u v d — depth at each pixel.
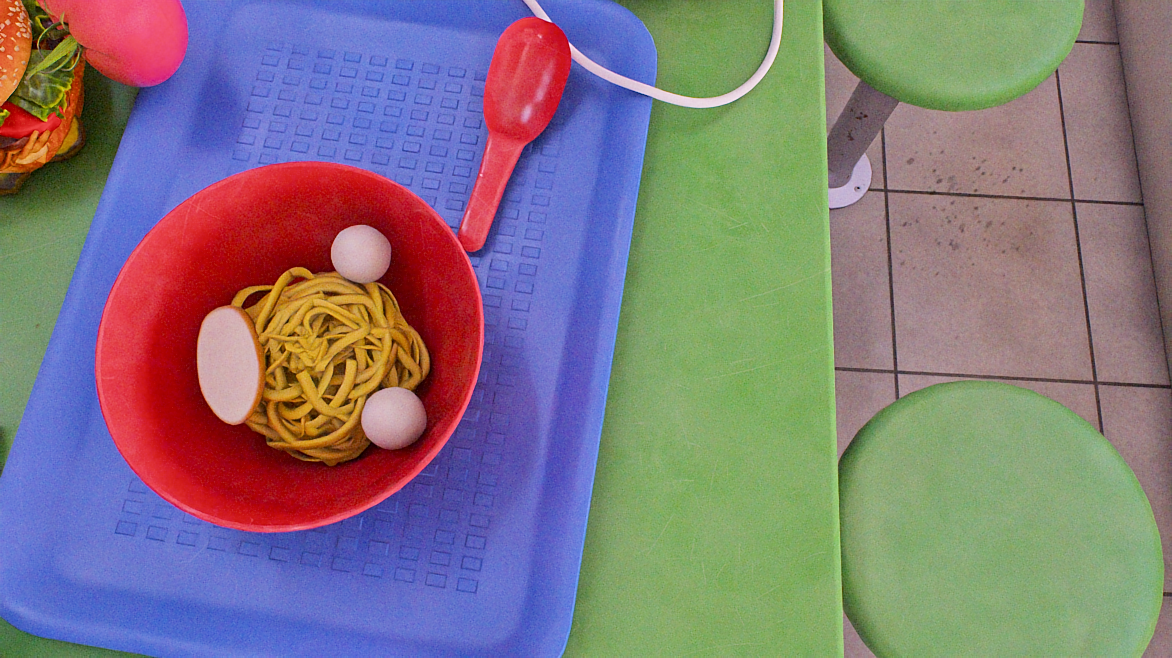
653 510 0.443
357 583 0.425
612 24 0.505
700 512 0.443
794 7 0.534
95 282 0.454
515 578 0.427
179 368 0.418
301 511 0.377
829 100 1.371
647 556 0.436
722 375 0.465
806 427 0.457
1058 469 0.755
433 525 0.434
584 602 0.429
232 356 0.401
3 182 0.478
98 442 0.444
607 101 0.506
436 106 0.504
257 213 0.425
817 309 0.476
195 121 0.499
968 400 0.771
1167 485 1.197
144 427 0.386
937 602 0.721
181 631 0.404
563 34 0.482
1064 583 0.727
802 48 0.525
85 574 0.425
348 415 0.408
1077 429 0.764
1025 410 0.769
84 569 0.426
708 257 0.485
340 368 0.417
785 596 0.431
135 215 0.472
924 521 0.741
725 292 0.478
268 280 0.449
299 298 0.424
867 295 1.275
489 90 0.490
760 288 0.479
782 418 0.458
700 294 0.478
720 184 0.498
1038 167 1.340
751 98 0.515
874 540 0.735
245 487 0.397
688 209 0.493
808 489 0.447
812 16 0.532
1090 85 1.384
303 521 0.362
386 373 0.419
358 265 0.410
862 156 1.337
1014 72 0.871
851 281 1.281
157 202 0.482
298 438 0.412
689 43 0.526
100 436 0.445
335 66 0.511
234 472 0.404
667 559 0.436
